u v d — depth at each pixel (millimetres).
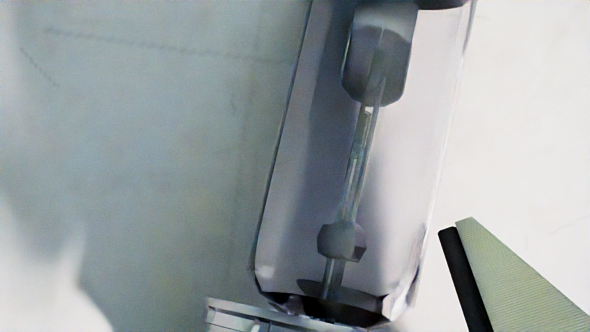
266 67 115
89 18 113
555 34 117
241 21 114
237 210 117
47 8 113
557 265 121
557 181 120
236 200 117
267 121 116
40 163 115
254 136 116
